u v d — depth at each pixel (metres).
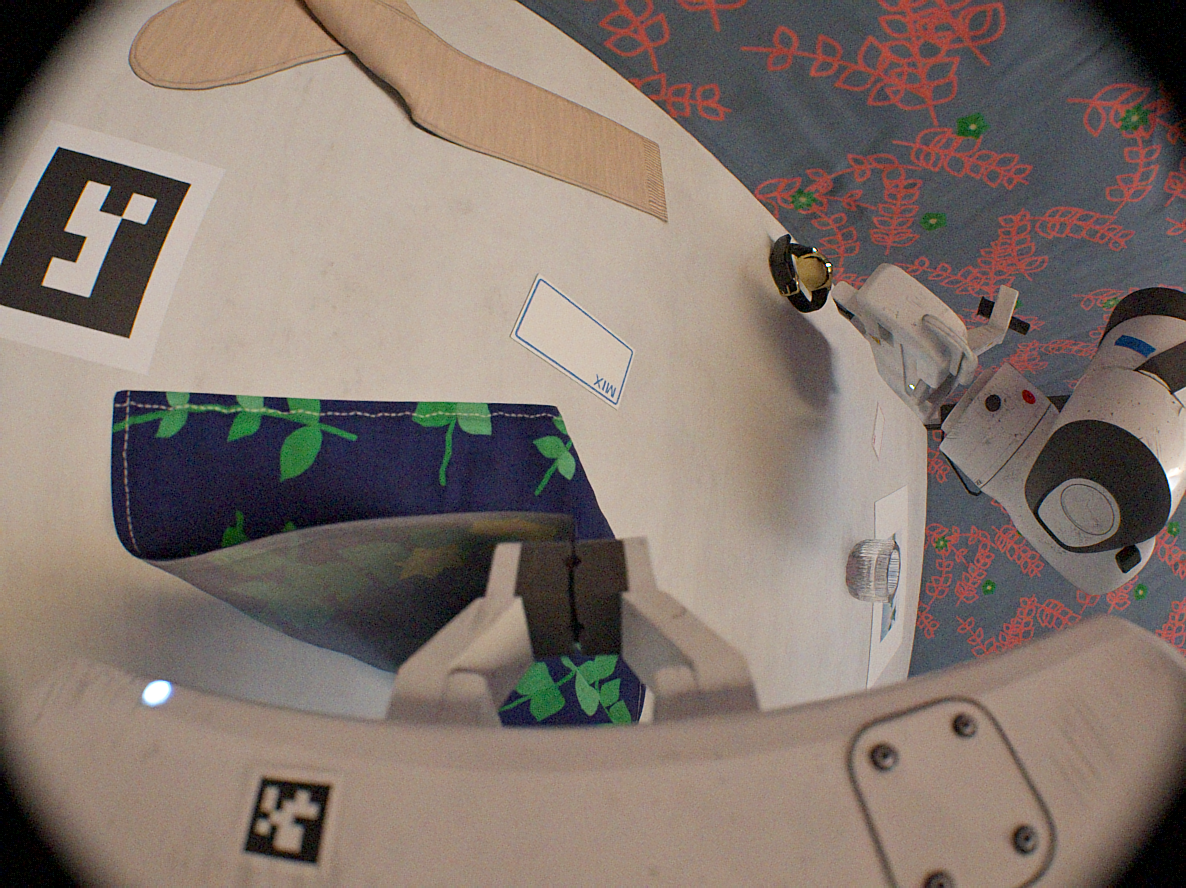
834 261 0.452
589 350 0.244
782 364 0.388
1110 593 0.497
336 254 0.162
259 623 0.139
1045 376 0.558
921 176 0.300
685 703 0.059
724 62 0.250
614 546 0.092
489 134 0.204
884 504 0.583
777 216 0.403
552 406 0.219
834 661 0.465
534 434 0.214
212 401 0.131
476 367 0.203
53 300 0.090
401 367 0.180
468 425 0.198
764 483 0.358
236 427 0.137
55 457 0.093
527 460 0.213
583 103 0.250
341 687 0.156
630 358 0.264
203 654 0.123
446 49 0.183
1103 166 0.201
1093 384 0.180
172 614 0.118
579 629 0.088
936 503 0.788
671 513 0.283
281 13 0.128
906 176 0.307
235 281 0.136
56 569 0.090
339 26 0.141
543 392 0.226
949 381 0.340
